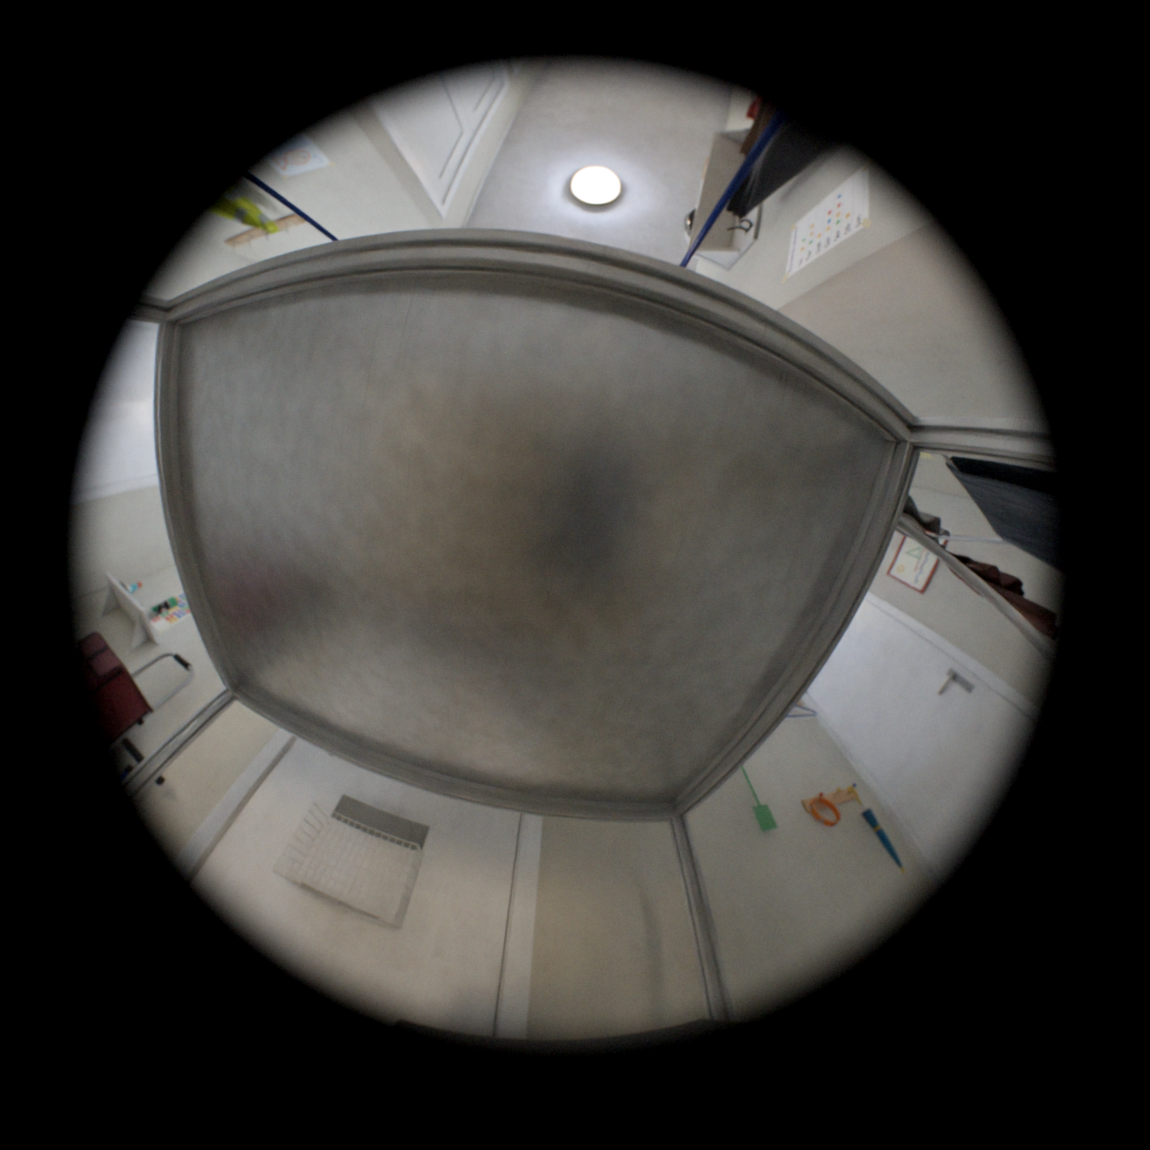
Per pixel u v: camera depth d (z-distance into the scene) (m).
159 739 0.341
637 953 0.364
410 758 0.488
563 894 0.517
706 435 0.265
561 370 0.248
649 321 0.226
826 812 0.768
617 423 0.265
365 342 0.230
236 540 0.317
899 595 1.077
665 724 0.419
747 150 0.367
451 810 0.687
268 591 0.350
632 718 0.412
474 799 0.475
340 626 0.365
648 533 0.305
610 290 0.205
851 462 0.262
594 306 0.223
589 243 0.171
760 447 0.266
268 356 0.222
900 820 0.595
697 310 0.195
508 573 0.325
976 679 0.533
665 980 0.287
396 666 0.386
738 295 0.181
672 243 1.124
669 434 0.267
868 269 0.239
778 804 0.840
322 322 0.215
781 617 0.343
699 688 0.388
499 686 0.390
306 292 0.197
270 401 0.245
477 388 0.254
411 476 0.286
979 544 0.629
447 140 0.548
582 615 0.343
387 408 0.259
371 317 0.220
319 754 0.669
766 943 0.336
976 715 0.479
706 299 0.186
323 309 0.209
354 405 0.255
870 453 0.255
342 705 0.438
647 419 0.263
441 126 0.461
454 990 0.226
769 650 0.364
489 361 0.244
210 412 0.239
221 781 0.400
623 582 0.326
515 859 0.599
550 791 0.510
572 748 0.444
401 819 0.602
